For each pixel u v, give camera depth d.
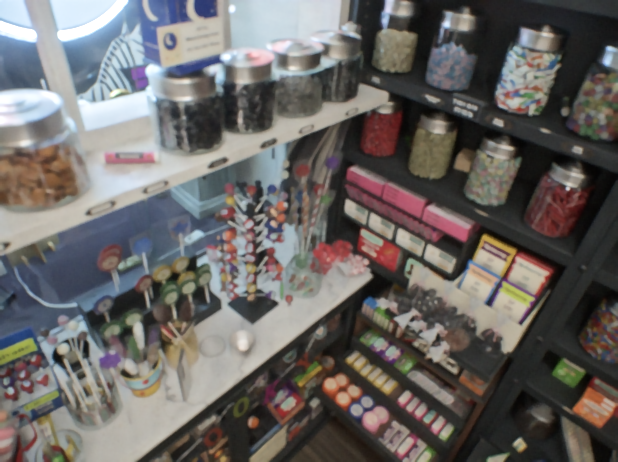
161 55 0.796
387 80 1.340
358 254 1.777
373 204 1.627
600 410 1.313
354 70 1.410
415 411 1.695
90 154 0.939
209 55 0.882
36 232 0.745
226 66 0.967
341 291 1.660
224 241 1.367
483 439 1.696
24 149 0.759
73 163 0.796
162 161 0.934
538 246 1.223
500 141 1.221
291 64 1.073
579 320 1.389
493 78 1.390
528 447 1.681
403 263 1.737
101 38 4.353
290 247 1.848
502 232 1.283
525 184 1.457
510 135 1.240
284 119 1.146
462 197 1.367
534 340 1.357
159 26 0.816
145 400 1.261
